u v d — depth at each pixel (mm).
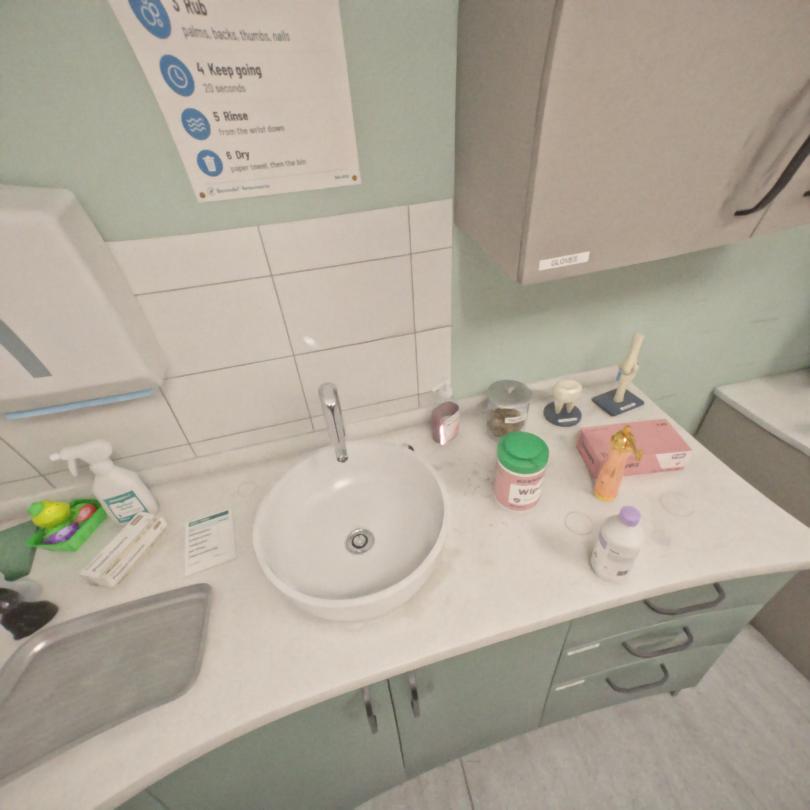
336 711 934
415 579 816
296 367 1099
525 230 692
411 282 1039
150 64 732
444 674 976
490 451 1223
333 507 1081
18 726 853
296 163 841
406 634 878
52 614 959
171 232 862
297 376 1115
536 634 975
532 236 690
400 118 844
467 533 1035
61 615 968
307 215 902
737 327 1433
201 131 782
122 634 923
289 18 735
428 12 774
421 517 1038
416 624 891
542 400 1372
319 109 802
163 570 1016
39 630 954
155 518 1067
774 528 1021
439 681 992
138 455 1139
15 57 721
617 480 1034
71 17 708
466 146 839
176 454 1167
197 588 959
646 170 675
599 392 1385
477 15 720
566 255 726
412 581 812
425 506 1045
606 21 558
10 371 816
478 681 1053
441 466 1192
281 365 1085
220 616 929
